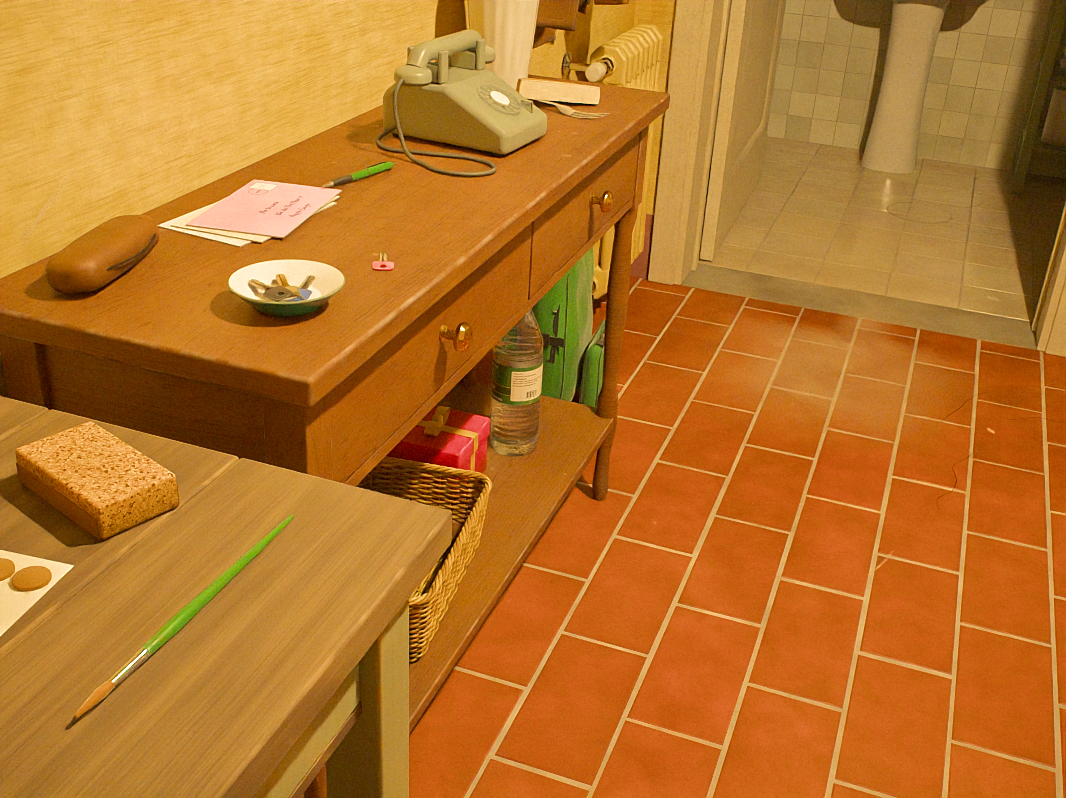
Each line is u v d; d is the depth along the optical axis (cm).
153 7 126.5
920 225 393.0
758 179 426.5
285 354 101.0
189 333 103.7
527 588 204.1
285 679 67.7
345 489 86.0
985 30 440.9
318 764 79.5
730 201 363.7
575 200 167.3
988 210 411.7
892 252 367.7
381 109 177.3
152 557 77.4
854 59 461.9
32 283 111.8
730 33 320.2
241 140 147.5
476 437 192.4
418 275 118.6
